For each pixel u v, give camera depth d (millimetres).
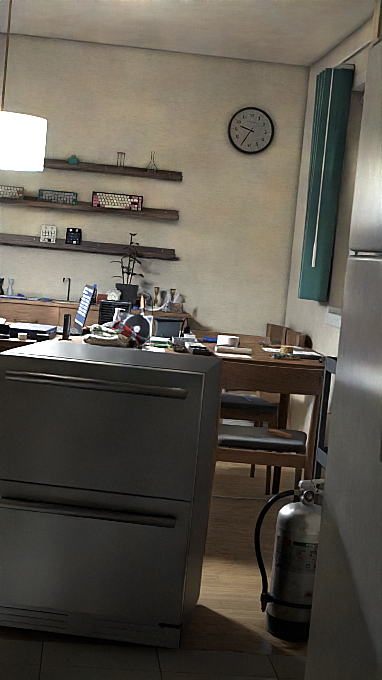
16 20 6680
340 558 2462
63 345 3659
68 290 7206
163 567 3220
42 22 6667
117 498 3224
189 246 7340
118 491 3222
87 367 3210
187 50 7140
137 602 3236
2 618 3339
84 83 7191
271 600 3534
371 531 2235
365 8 5556
